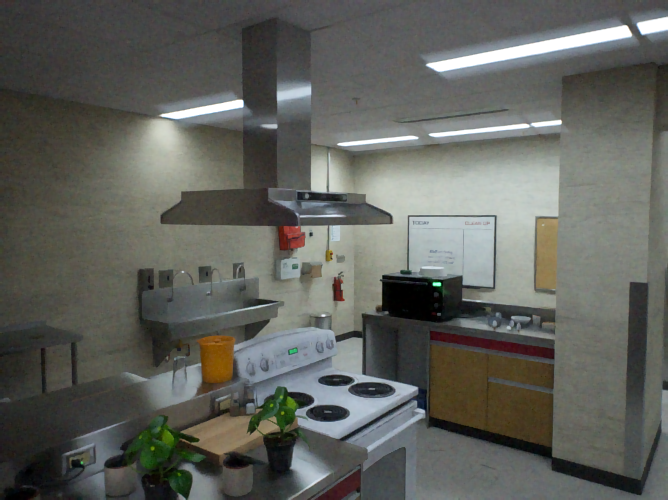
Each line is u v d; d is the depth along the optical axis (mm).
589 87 3473
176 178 5219
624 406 3440
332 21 2559
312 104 4454
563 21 2568
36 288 4202
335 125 5471
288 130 2607
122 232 4776
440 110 4704
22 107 4073
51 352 4315
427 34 2745
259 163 2625
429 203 6981
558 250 3637
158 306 5055
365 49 2989
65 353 4406
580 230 3546
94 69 3409
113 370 4758
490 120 5193
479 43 2888
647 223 3312
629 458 3436
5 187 3998
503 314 4573
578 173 3537
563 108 3575
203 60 3202
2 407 2432
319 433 2135
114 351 4758
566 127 3569
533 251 6202
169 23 2595
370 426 2389
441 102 4378
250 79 2634
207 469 1833
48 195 4249
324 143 6826
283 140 2581
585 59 3188
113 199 4695
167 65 3315
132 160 4830
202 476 1784
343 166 7461
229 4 2361
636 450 3410
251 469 1678
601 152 3448
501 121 5248
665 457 3945
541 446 3958
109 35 2771
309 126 2735
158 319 5057
